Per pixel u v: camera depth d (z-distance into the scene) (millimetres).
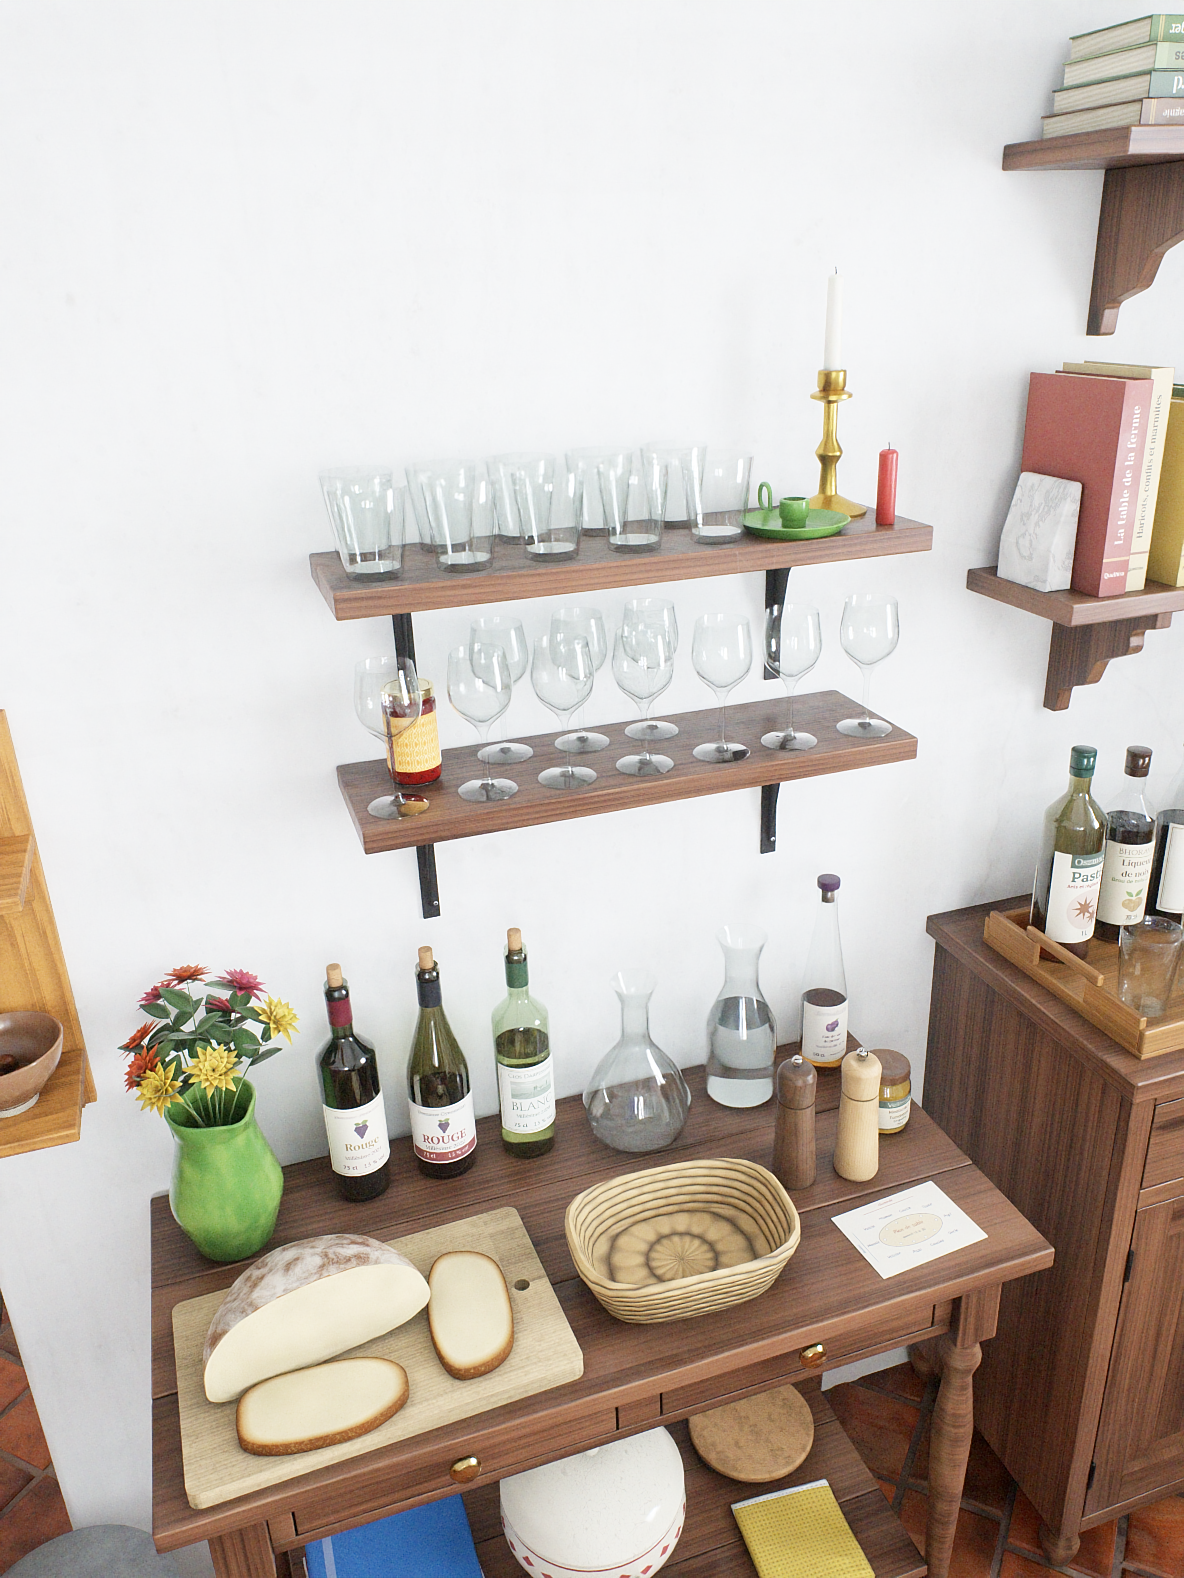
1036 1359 1755
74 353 1187
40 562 1245
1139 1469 1776
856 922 1772
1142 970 1638
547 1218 1483
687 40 1266
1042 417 1497
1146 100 1253
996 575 1573
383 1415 1198
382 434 1309
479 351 1311
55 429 1206
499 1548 1702
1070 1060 1569
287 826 1435
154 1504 1154
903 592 1595
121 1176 1531
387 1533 1663
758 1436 1813
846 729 1471
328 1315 1252
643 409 1392
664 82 1273
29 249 1144
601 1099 1691
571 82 1244
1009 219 1454
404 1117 1638
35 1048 1374
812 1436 1812
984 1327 1474
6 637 1260
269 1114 1568
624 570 1240
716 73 1287
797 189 1359
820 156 1354
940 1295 1370
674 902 1655
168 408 1232
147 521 1264
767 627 1542
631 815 1583
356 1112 1465
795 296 1403
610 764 1395
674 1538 1598
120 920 1410
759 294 1388
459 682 1440
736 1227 1441
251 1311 1210
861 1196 1499
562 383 1352
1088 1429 1692
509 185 1260
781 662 1573
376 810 1299
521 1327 1306
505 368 1326
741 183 1336
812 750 1412
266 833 1429
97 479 1234
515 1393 1242
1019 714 1731
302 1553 1706
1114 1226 1543
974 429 1541
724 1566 1667
